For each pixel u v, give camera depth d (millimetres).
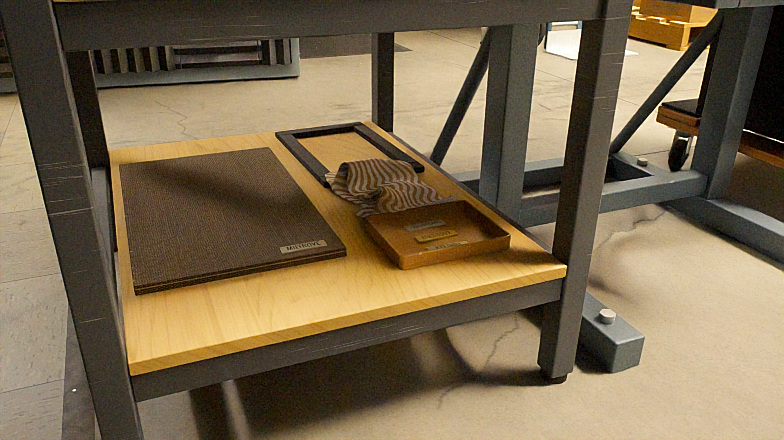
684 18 2950
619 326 880
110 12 475
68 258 531
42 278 1078
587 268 778
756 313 1002
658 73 2534
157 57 2206
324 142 1166
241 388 833
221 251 762
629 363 871
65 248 526
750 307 1017
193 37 504
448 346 918
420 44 3053
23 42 457
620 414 796
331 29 544
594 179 724
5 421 775
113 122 1878
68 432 757
